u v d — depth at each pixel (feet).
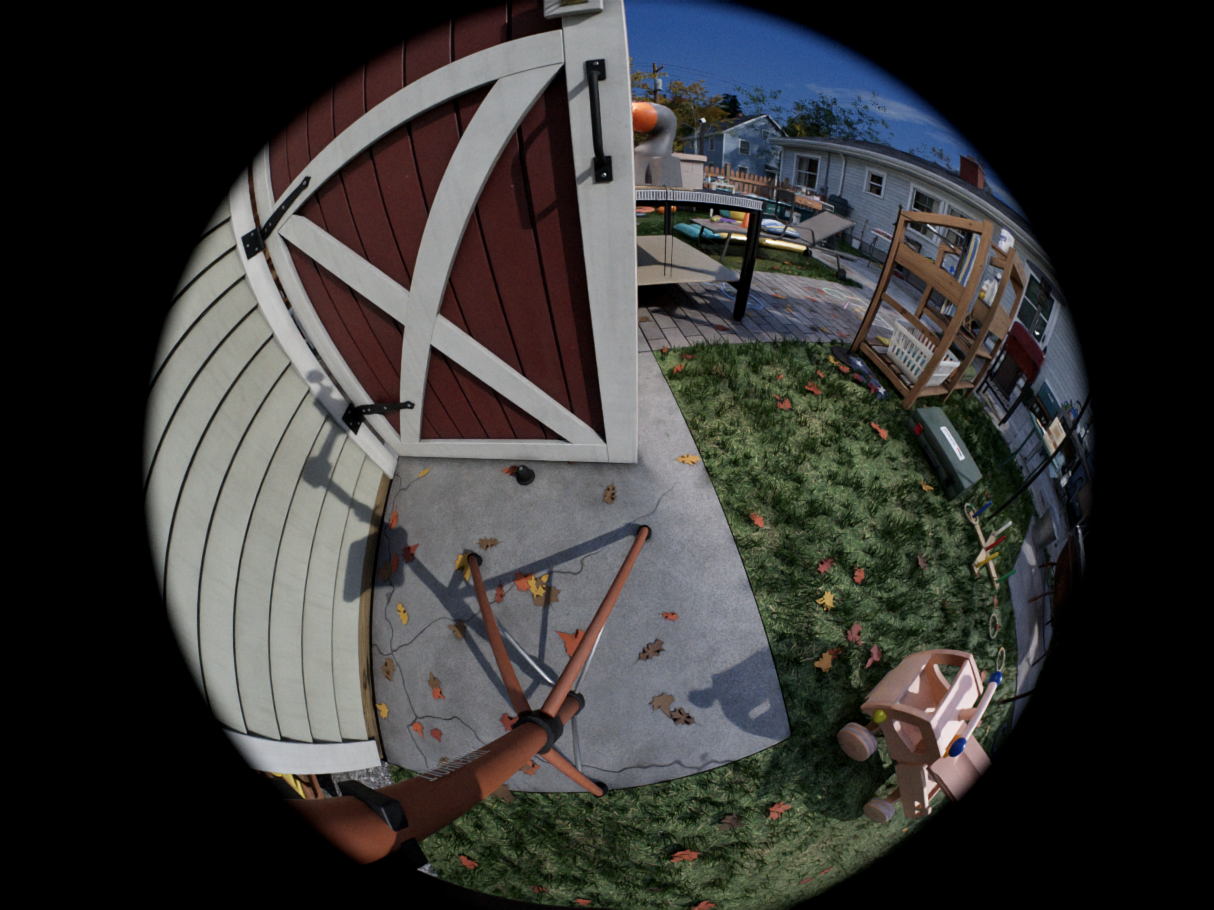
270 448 1.220
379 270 1.309
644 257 5.054
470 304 1.658
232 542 0.669
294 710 0.591
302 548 1.459
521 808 1.096
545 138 0.801
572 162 0.936
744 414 3.409
